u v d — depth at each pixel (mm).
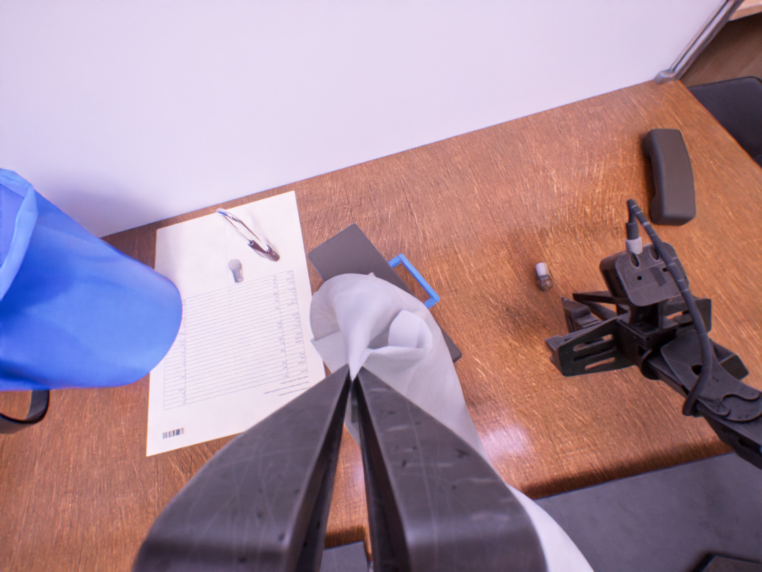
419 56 454
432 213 558
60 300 350
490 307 484
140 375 509
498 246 518
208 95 435
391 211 571
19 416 523
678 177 480
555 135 583
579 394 425
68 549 440
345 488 422
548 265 495
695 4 480
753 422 201
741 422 205
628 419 407
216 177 571
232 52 394
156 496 450
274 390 482
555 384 433
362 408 92
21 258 302
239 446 60
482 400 438
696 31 525
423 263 526
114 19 340
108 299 408
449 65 478
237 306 543
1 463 498
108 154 481
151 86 408
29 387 386
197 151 512
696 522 342
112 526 443
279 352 503
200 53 387
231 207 626
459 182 574
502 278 498
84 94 399
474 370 454
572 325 379
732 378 219
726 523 339
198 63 397
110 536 439
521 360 450
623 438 400
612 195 524
